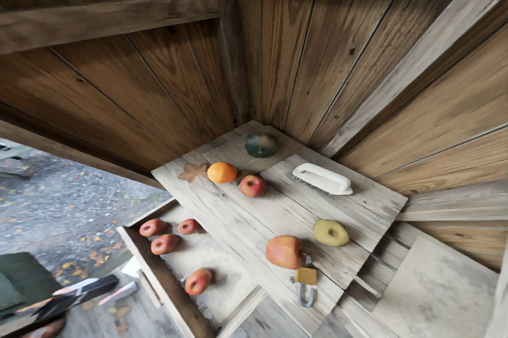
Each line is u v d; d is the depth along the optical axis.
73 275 1.044
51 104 0.278
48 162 1.644
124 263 1.075
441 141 0.280
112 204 1.349
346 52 0.267
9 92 0.239
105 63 0.282
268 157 0.443
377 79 0.269
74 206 1.335
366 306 0.330
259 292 0.396
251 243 0.311
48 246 1.151
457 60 0.201
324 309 0.251
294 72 0.362
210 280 0.400
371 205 0.356
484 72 0.192
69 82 0.272
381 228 0.326
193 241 0.491
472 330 0.307
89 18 0.215
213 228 0.330
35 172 1.570
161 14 0.257
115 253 1.120
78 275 1.040
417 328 0.309
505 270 0.168
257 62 0.409
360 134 0.379
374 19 0.216
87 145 0.367
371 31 0.227
